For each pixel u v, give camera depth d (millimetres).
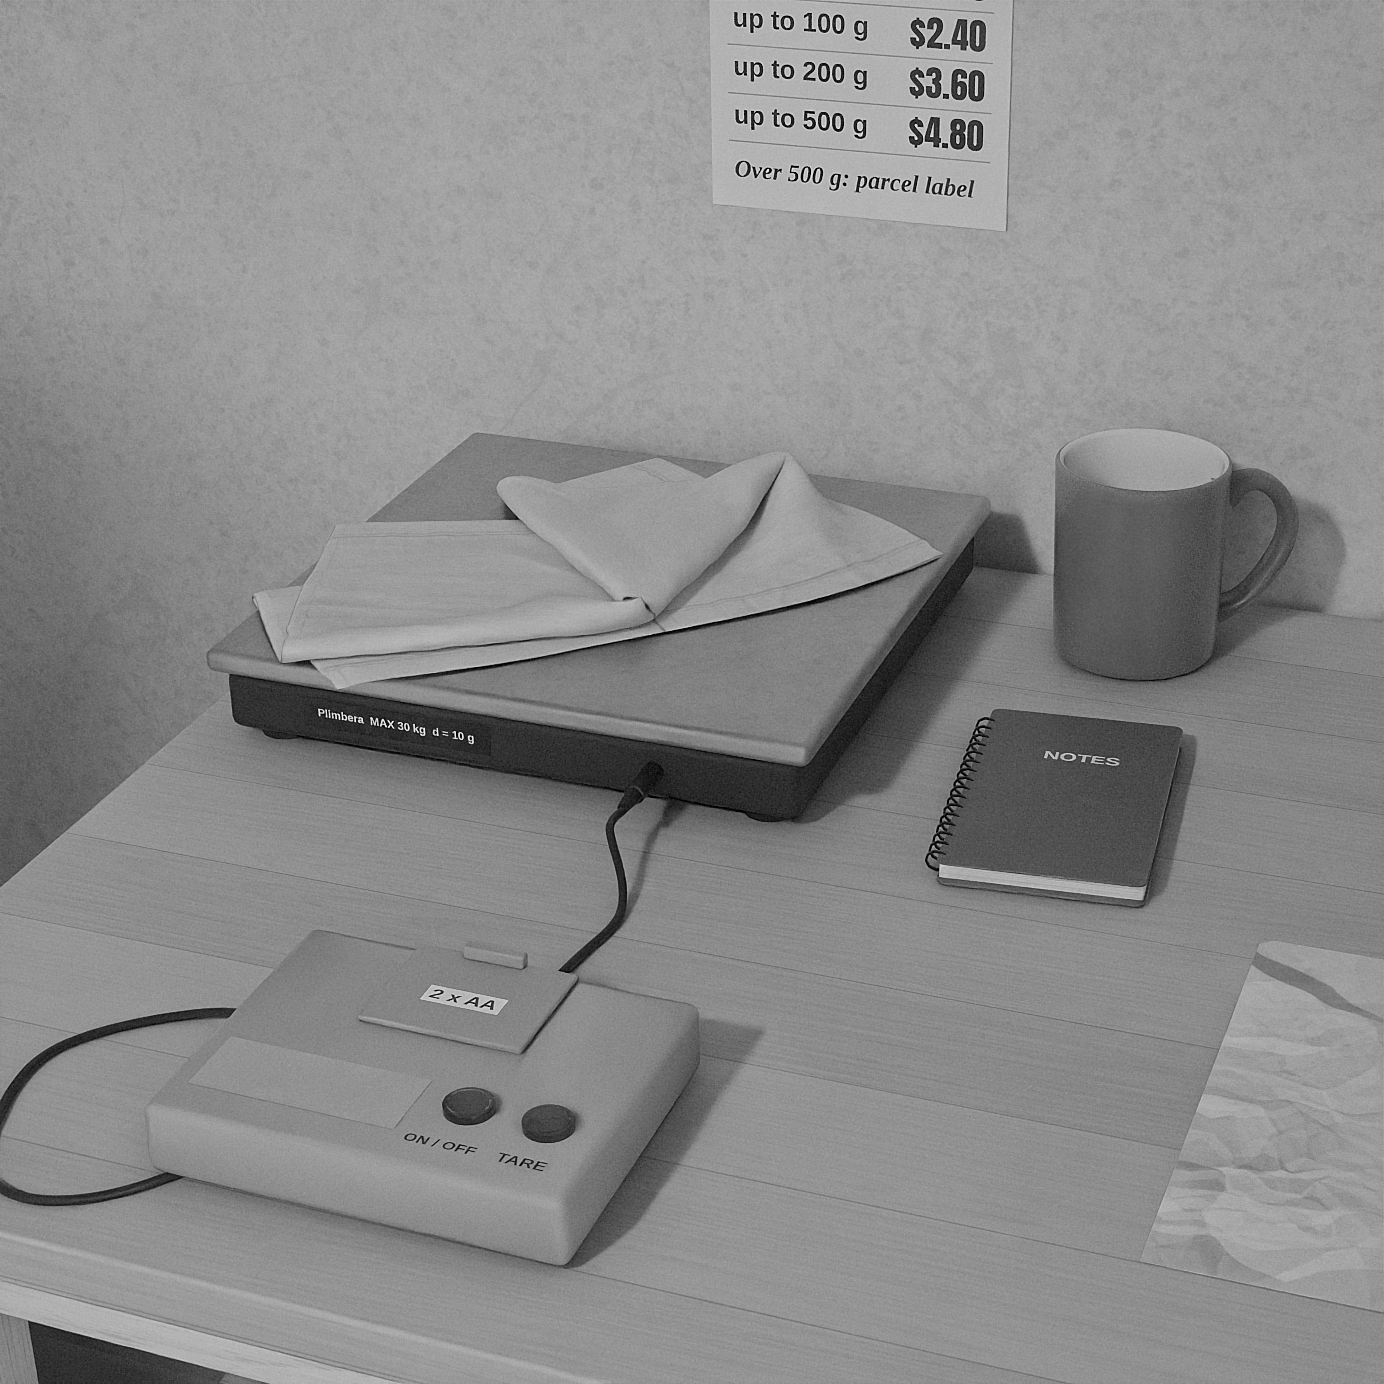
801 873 1125
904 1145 958
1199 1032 1017
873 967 1061
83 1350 1907
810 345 1392
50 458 1596
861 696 1211
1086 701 1258
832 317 1381
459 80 1399
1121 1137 960
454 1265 904
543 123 1392
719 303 1400
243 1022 977
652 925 1091
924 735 1231
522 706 1167
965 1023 1025
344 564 1289
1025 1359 857
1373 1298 879
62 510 1609
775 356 1401
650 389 1435
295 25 1419
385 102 1419
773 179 1359
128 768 1676
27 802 1718
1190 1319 872
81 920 1102
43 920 1103
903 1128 967
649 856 1140
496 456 1414
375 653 1197
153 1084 999
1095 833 1128
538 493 1331
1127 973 1054
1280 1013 1026
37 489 1609
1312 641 1309
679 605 1243
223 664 1215
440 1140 913
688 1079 984
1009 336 1351
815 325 1386
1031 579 1378
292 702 1218
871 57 1314
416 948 1079
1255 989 1041
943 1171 945
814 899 1107
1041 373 1353
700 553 1263
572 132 1388
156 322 1529
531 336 1447
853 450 1408
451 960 1006
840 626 1226
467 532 1321
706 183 1374
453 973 998
